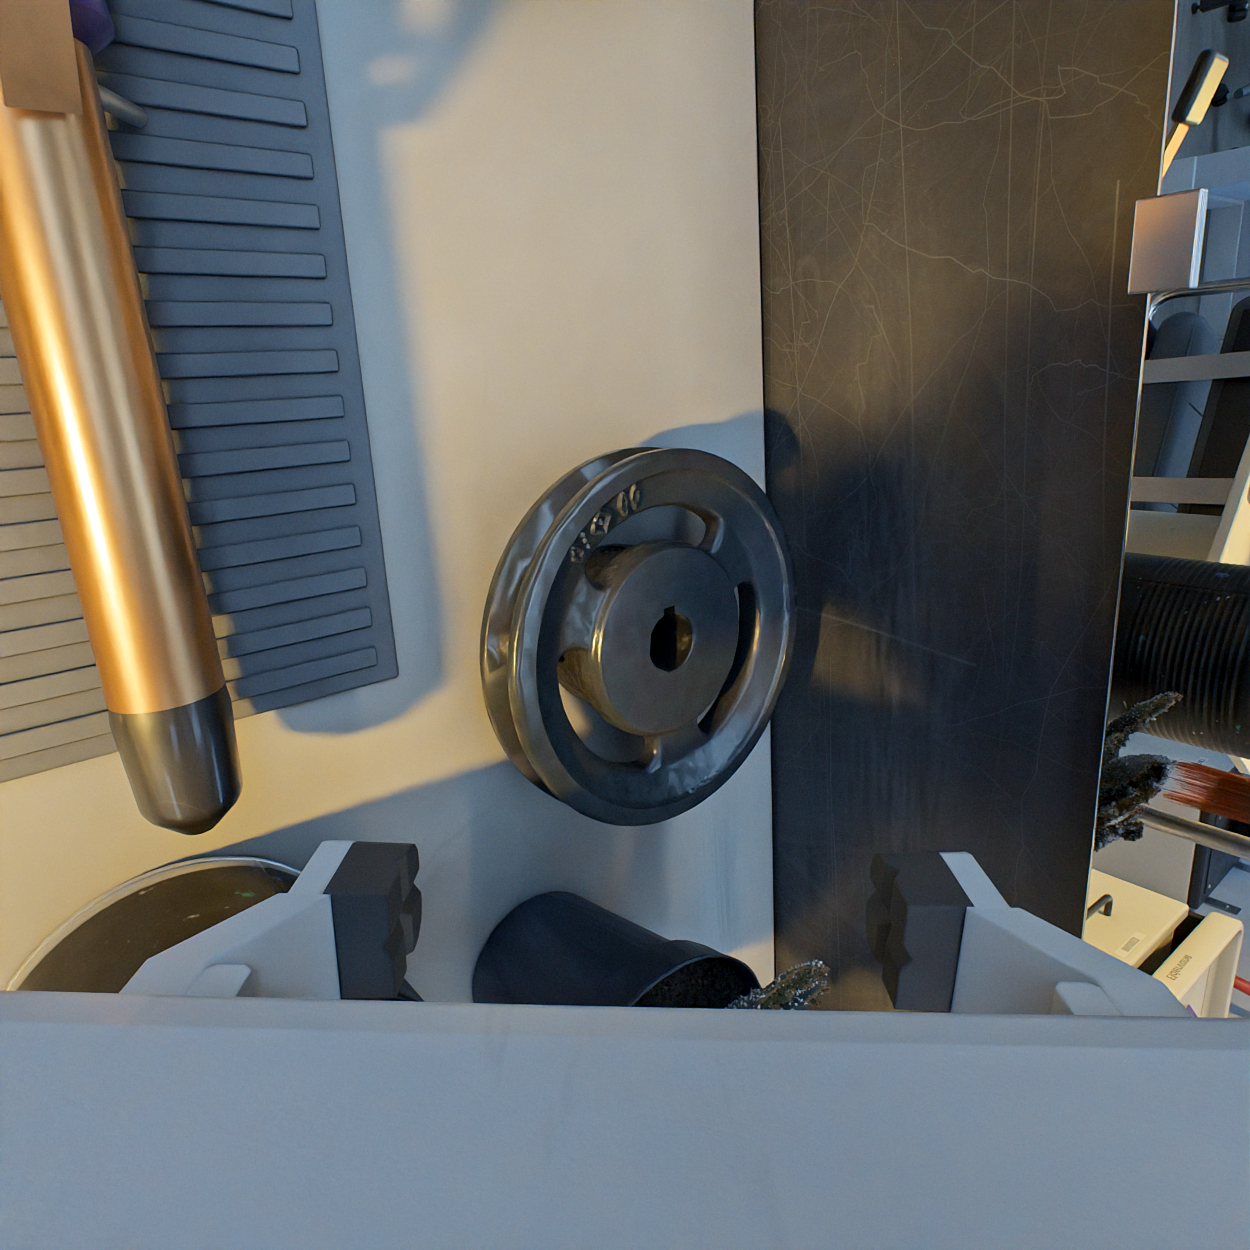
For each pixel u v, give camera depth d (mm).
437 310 249
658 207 292
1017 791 298
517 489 277
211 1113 73
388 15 225
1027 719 289
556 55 258
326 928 120
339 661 245
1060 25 232
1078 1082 77
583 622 262
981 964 117
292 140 213
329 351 227
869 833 356
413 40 230
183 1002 87
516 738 266
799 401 332
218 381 213
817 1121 73
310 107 214
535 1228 63
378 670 255
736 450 338
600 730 320
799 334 324
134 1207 65
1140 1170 68
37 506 194
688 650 291
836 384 317
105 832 218
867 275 296
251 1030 82
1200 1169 68
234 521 221
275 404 221
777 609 316
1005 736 297
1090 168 235
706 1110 74
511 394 270
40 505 194
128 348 169
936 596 305
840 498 328
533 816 307
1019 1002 112
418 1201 65
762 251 328
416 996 205
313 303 223
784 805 392
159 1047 80
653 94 282
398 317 242
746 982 282
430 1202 65
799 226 313
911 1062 79
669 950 261
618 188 281
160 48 191
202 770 192
